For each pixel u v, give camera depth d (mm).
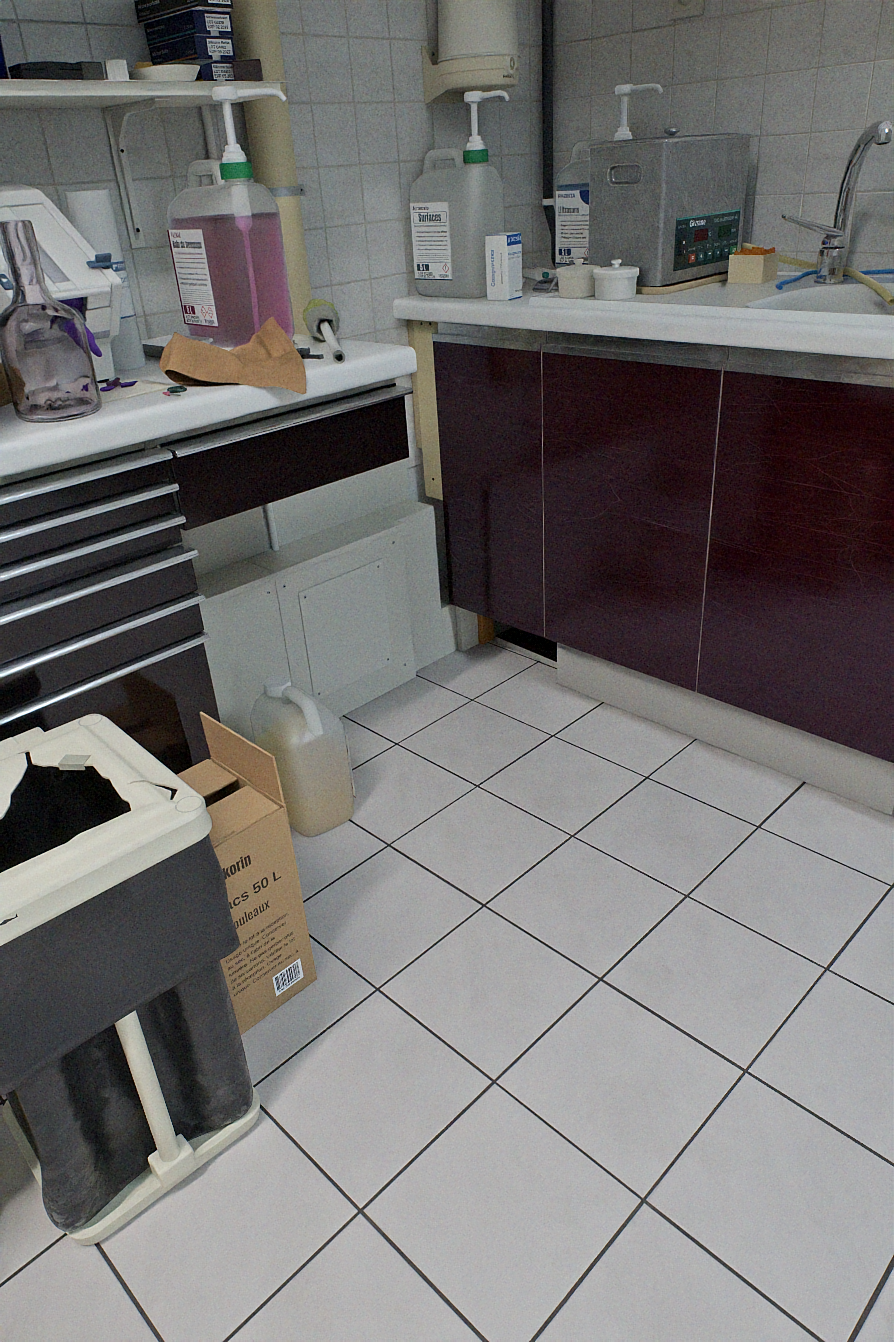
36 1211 1153
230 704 1914
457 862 1681
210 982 1089
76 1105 1032
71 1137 1028
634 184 1704
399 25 1841
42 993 936
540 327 1779
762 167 1911
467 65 1828
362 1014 1391
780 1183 1126
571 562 1982
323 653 2051
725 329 1516
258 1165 1188
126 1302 1052
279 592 1916
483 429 2016
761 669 1743
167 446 1255
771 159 1892
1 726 1176
